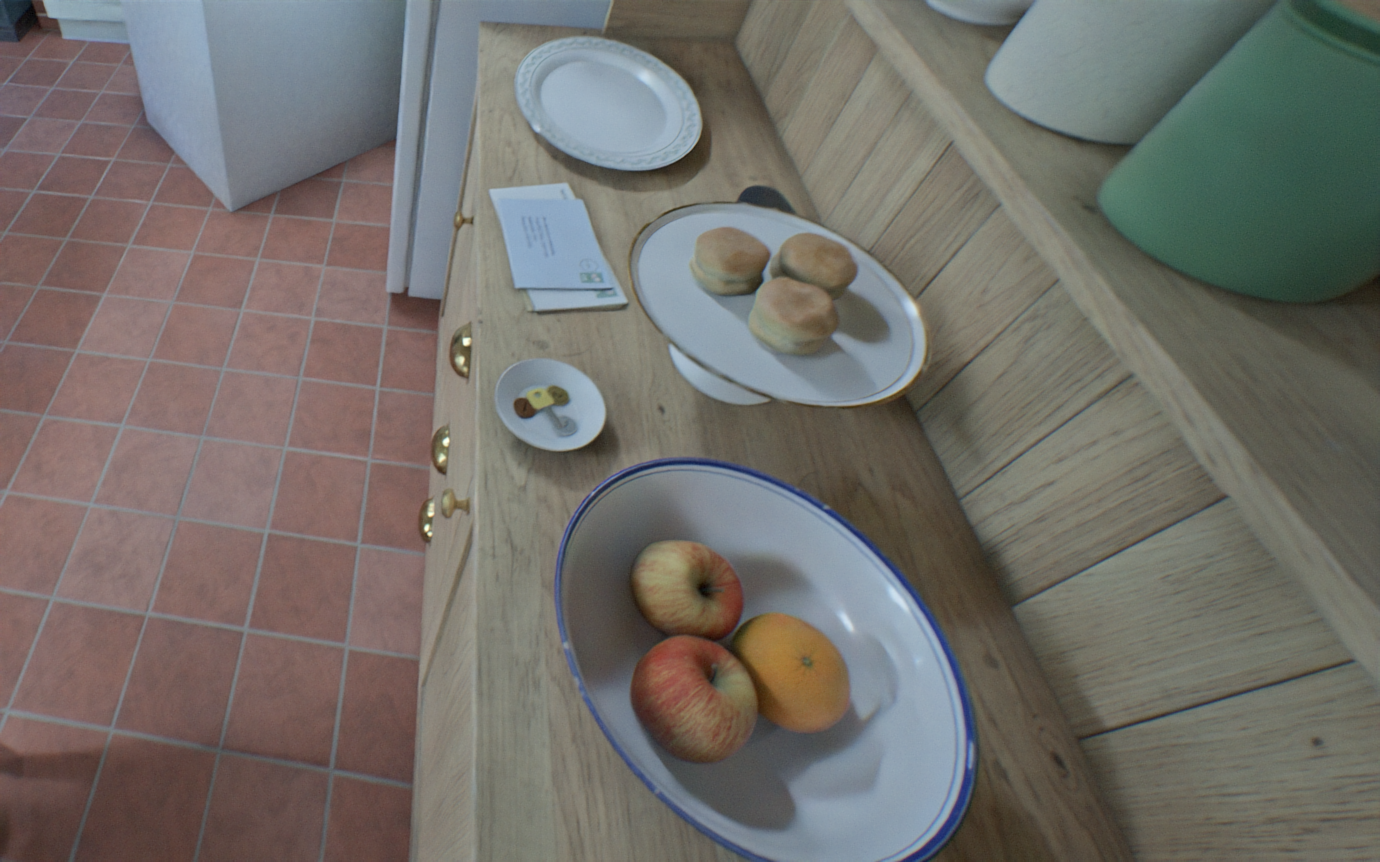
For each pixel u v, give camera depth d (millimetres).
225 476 1685
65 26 3126
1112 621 519
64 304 2067
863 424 729
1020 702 555
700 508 615
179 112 2349
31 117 2740
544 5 1377
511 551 641
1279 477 289
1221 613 453
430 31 1460
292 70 2139
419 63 1504
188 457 1720
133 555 1555
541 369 758
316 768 1284
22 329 2002
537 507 670
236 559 1548
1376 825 375
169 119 2472
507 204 960
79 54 3070
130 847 1207
